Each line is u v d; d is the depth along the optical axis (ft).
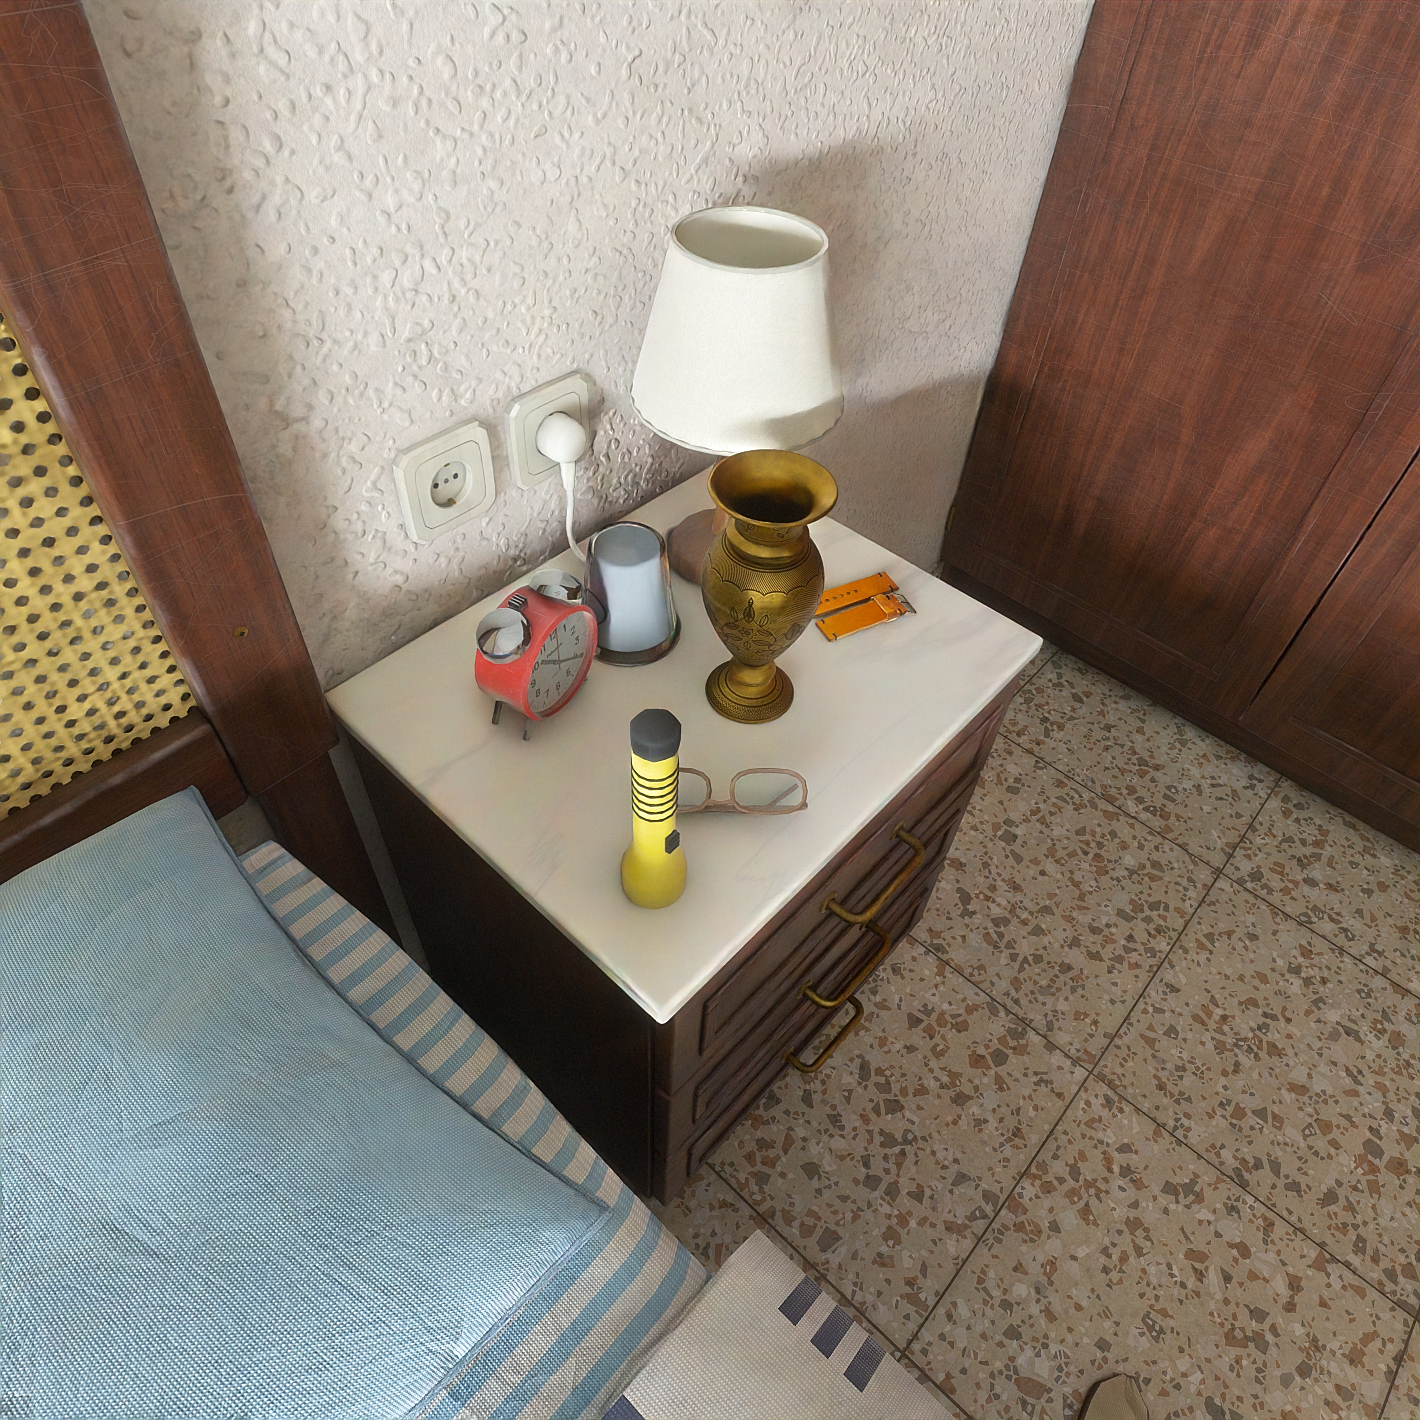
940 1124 3.692
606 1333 1.577
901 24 2.857
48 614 1.805
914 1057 3.867
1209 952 4.247
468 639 2.653
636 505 3.167
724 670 2.567
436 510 2.477
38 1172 1.333
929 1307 3.270
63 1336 1.195
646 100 2.315
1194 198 3.696
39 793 1.990
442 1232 1.374
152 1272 1.259
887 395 4.068
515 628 2.185
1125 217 3.907
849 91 2.848
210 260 1.768
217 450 1.818
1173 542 4.525
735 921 2.108
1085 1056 3.900
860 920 2.484
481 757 2.379
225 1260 1.287
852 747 2.459
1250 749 5.007
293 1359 1.233
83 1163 1.346
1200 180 3.648
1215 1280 3.358
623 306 2.635
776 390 2.291
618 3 2.112
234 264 1.805
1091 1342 3.216
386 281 2.063
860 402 3.925
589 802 2.304
